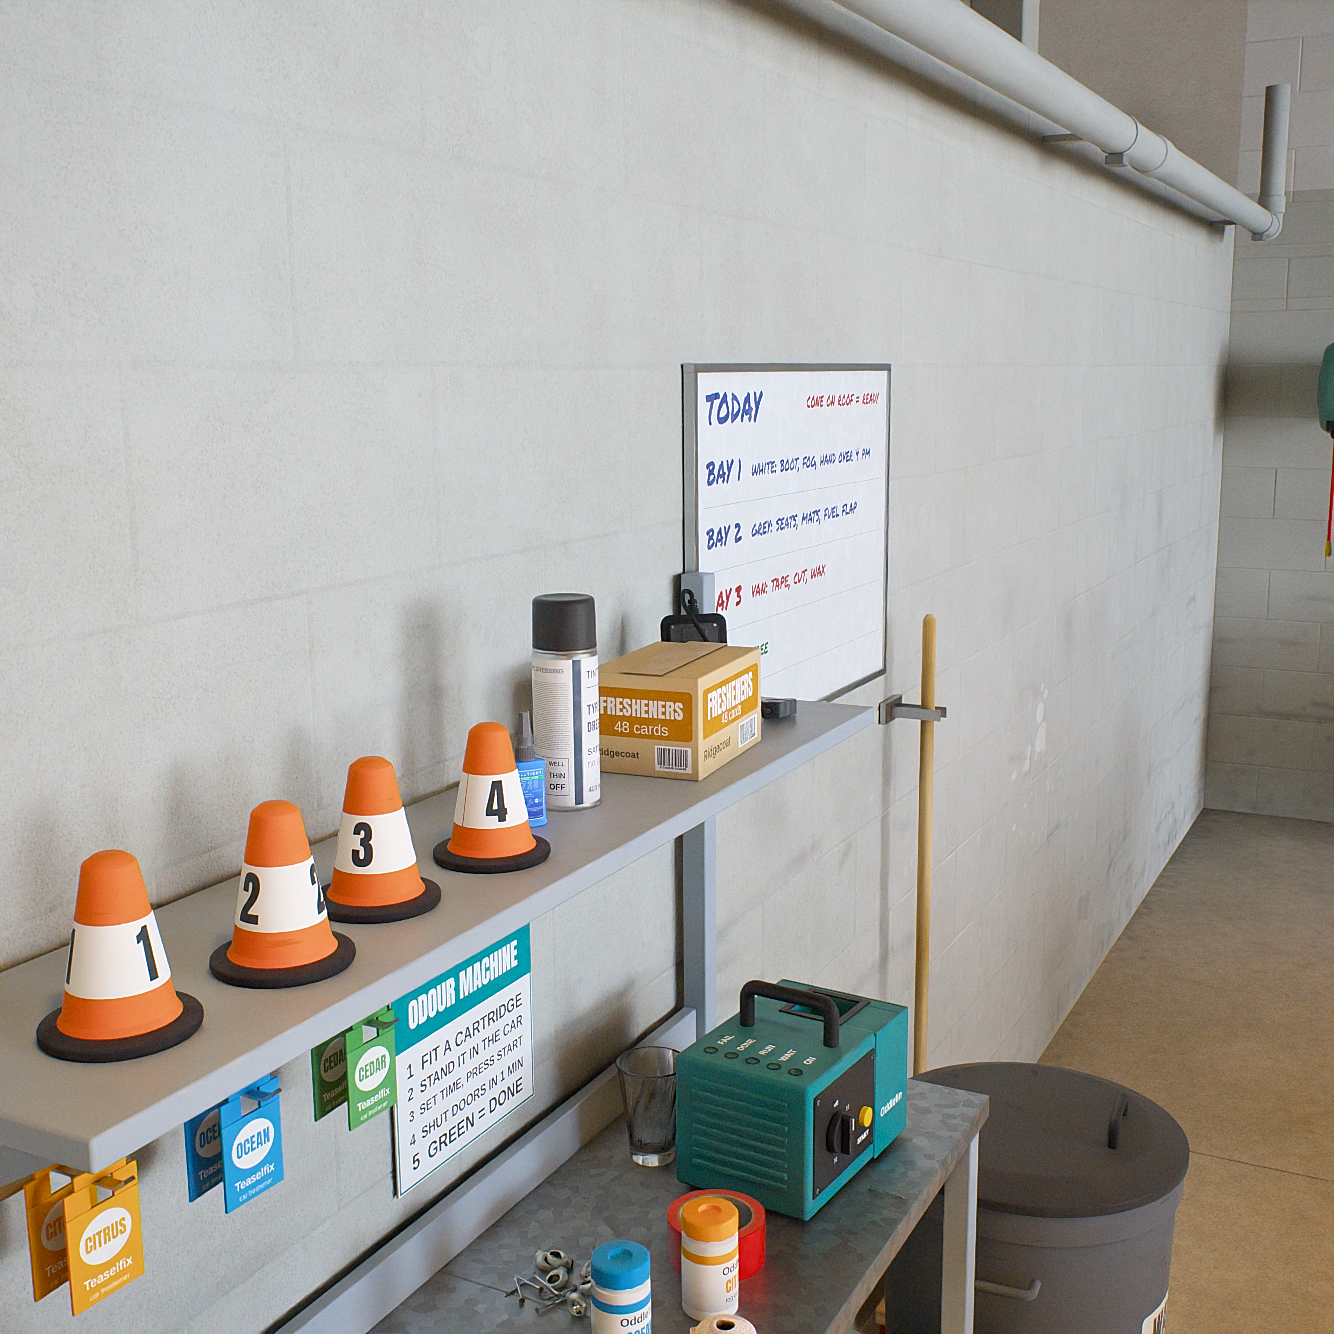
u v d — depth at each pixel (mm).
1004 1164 2201
